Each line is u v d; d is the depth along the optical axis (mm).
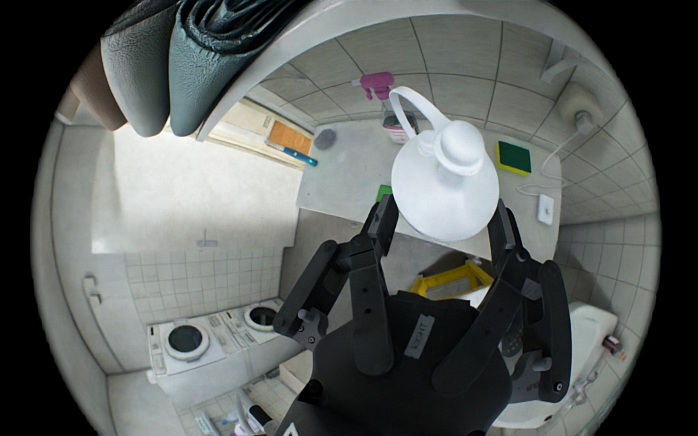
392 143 450
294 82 322
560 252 446
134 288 537
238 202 1218
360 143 506
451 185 60
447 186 63
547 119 111
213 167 941
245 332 1239
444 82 213
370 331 50
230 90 99
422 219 82
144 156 435
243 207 1271
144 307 607
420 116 383
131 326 450
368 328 52
